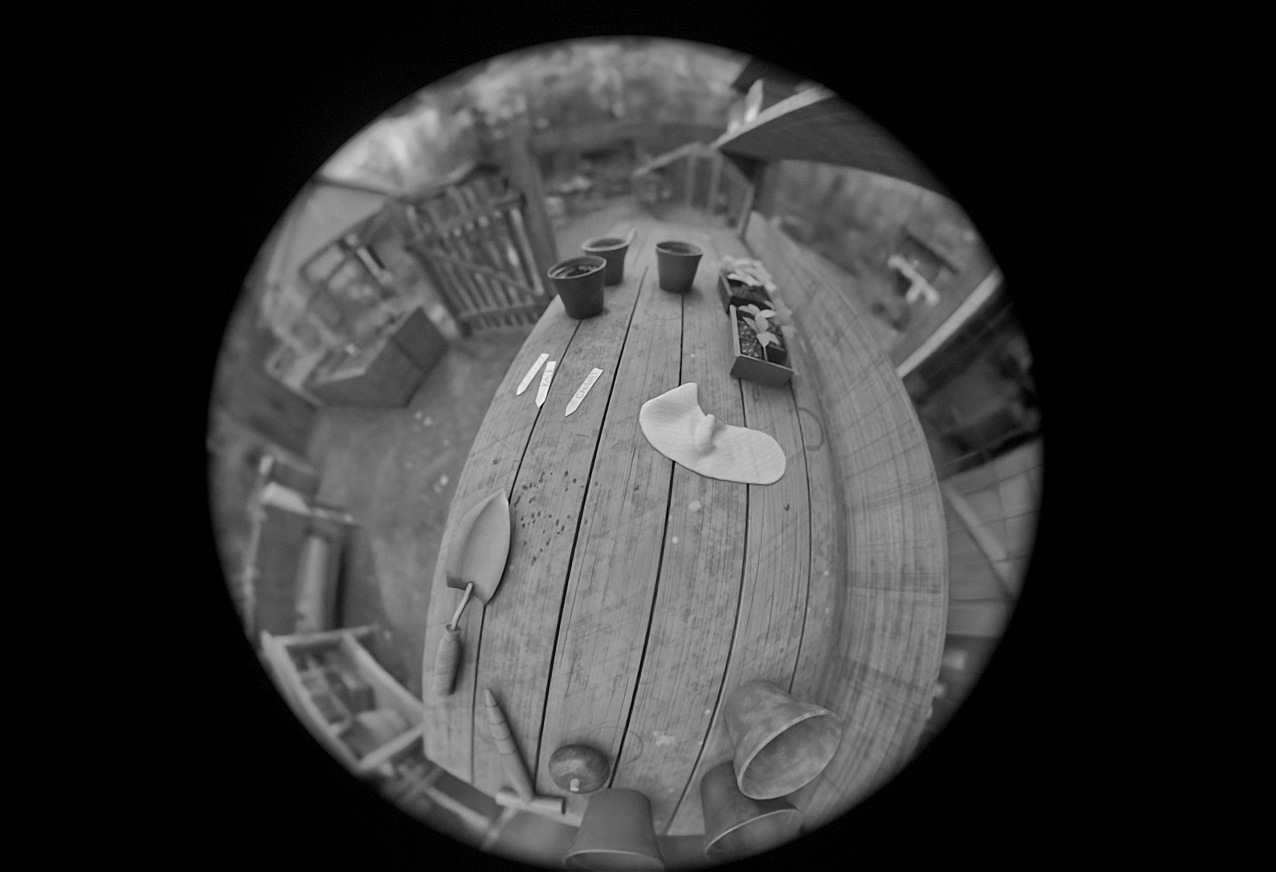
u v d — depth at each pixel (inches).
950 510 23.32
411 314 49.59
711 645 7.53
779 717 3.55
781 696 4.73
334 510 41.53
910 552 4.53
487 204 27.38
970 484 18.26
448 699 6.07
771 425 11.47
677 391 11.85
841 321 9.50
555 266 13.28
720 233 26.42
